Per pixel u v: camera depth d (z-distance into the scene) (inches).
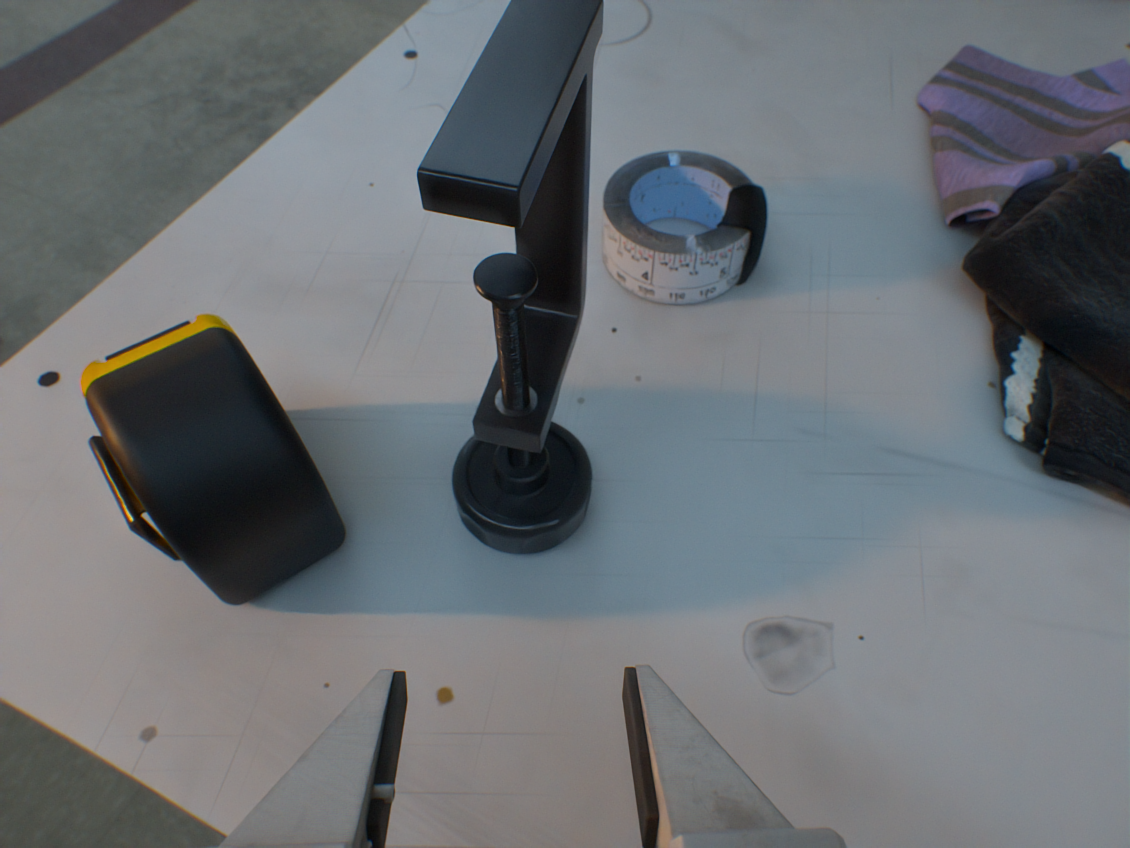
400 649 9.91
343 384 12.14
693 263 12.33
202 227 13.97
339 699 9.57
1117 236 12.64
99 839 40.93
